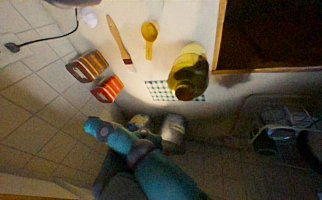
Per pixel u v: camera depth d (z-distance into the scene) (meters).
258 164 0.675
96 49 0.481
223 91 0.454
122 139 0.081
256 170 0.657
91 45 0.477
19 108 0.373
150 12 0.327
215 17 0.293
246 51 0.520
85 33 0.442
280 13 0.727
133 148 0.075
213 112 0.563
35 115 0.410
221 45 0.621
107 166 0.077
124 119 0.885
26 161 0.396
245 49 0.535
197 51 0.271
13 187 0.274
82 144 0.581
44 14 0.416
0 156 0.343
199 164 0.744
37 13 0.399
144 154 0.072
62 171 0.503
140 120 0.715
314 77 0.327
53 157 0.468
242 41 0.599
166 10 0.312
